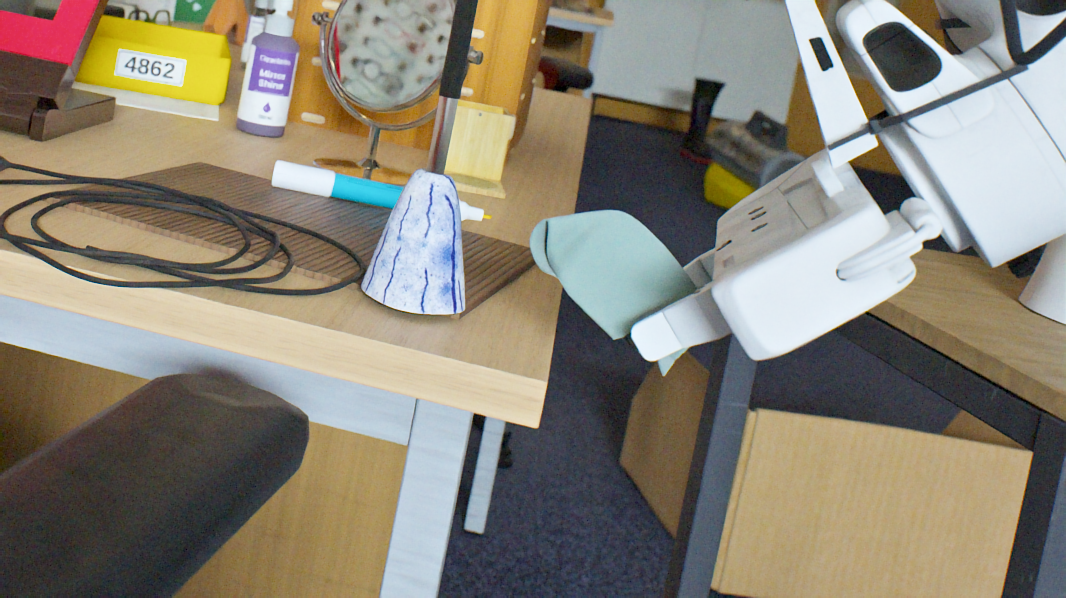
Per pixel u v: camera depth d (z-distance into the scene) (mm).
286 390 774
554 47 6916
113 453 509
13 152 1028
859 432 2200
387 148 1368
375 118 1408
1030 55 575
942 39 8713
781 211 655
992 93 593
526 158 1471
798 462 2194
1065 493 759
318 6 1418
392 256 782
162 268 776
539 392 707
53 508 456
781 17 8620
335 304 778
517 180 1318
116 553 438
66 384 1780
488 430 2251
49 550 435
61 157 1042
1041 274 993
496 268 919
